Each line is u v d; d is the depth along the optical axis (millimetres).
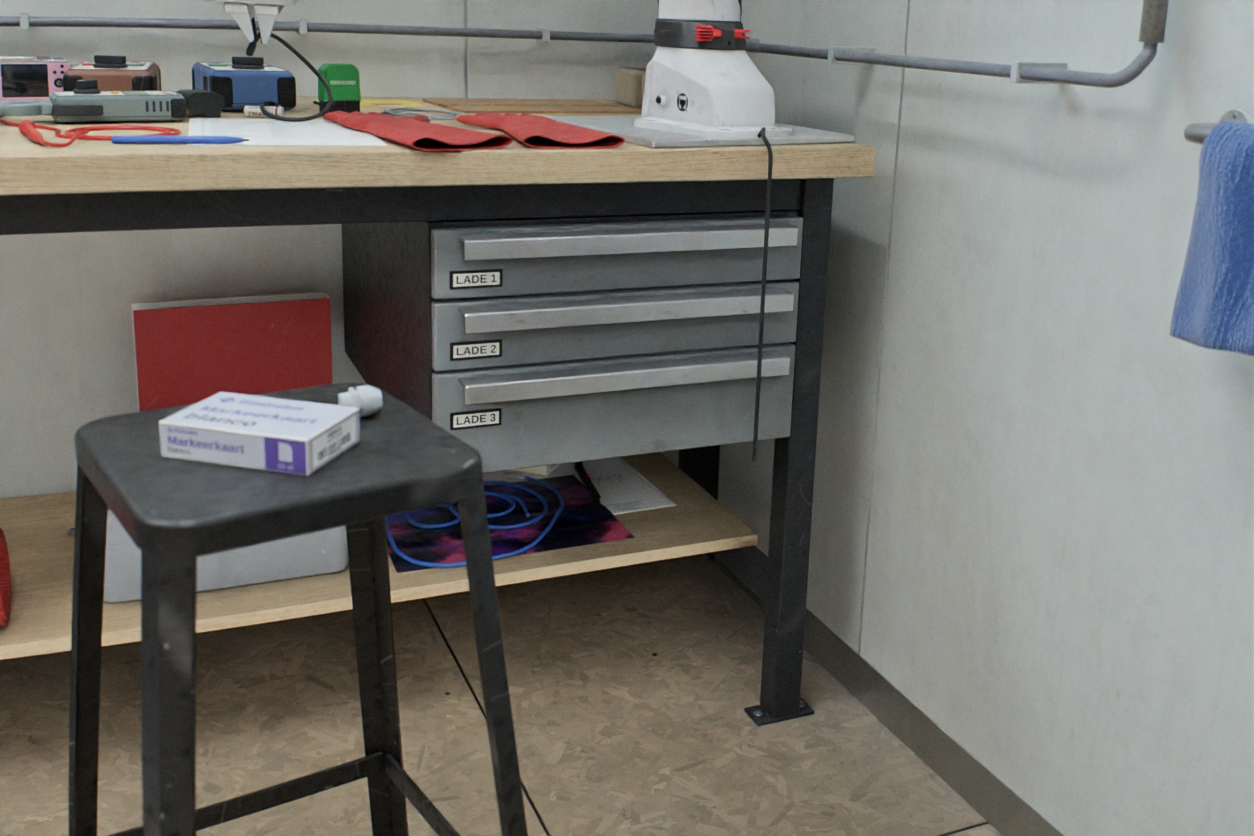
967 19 1595
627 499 2074
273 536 935
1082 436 1449
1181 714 1333
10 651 1538
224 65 1814
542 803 1656
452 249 1490
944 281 1670
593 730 1826
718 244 1596
